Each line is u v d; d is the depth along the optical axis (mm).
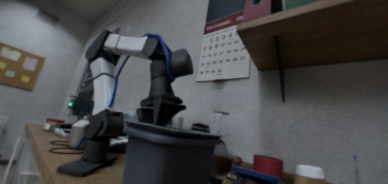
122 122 439
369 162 384
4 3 2053
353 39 371
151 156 207
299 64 538
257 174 290
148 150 213
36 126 819
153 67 389
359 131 414
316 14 322
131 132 231
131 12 1868
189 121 800
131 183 224
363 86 436
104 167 393
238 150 606
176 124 789
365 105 422
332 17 321
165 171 204
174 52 394
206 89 795
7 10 2083
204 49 883
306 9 325
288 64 552
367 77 436
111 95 449
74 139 516
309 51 455
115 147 569
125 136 722
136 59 1386
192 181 263
